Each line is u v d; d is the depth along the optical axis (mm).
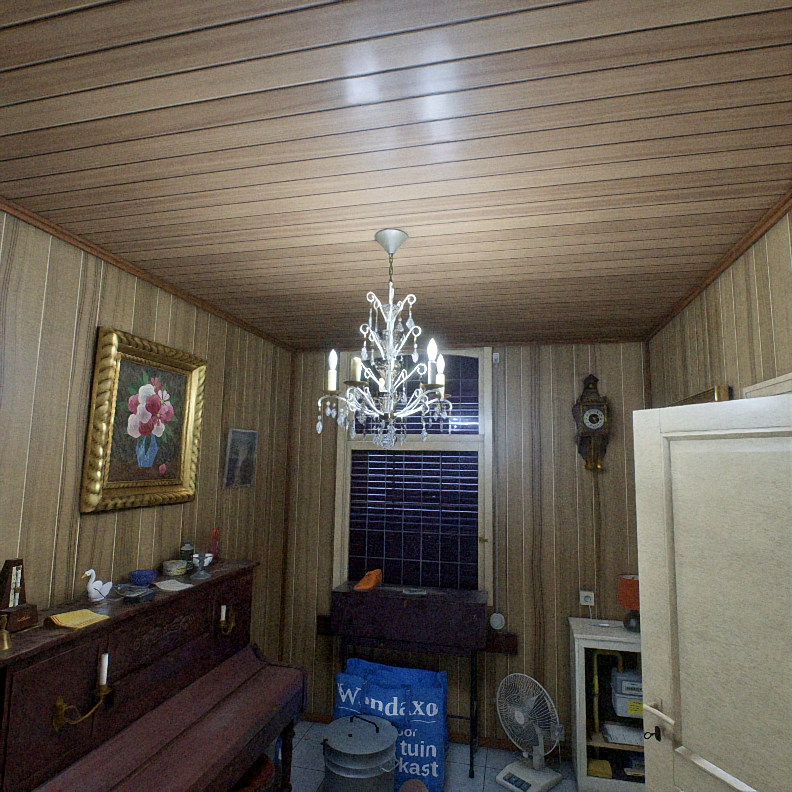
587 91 1172
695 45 1034
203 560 2392
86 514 2066
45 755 1530
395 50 1065
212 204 1735
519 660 3363
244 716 2121
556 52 1061
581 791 2888
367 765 2511
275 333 3525
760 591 1350
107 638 1773
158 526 2483
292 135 1355
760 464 1371
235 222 1866
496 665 3392
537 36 1022
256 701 2255
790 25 979
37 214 1825
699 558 1525
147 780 1682
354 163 1480
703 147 1368
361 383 1668
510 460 3536
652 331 3224
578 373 3503
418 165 1484
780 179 1511
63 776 1563
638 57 1069
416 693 2900
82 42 1055
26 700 1474
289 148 1413
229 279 2468
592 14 968
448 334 3462
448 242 2005
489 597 3445
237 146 1407
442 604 3175
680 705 1557
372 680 3195
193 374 2702
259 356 3487
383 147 1401
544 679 3314
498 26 1001
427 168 1498
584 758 2905
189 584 2222
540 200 1668
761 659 1335
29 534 1820
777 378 1678
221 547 3012
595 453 3353
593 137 1338
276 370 3733
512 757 3227
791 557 1282
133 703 1889
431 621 3177
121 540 2248
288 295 2696
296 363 4003
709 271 2231
